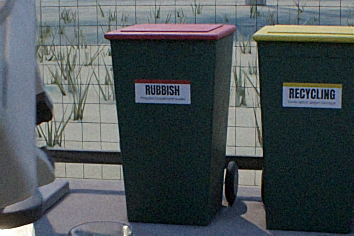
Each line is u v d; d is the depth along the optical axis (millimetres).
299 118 3475
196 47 3457
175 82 3533
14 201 424
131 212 3788
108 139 5622
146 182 3721
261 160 4171
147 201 3750
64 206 4058
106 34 3514
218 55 3533
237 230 3668
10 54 459
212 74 3487
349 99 3403
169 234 3629
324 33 3375
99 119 6323
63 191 4214
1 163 406
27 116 453
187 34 3431
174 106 3571
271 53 3403
